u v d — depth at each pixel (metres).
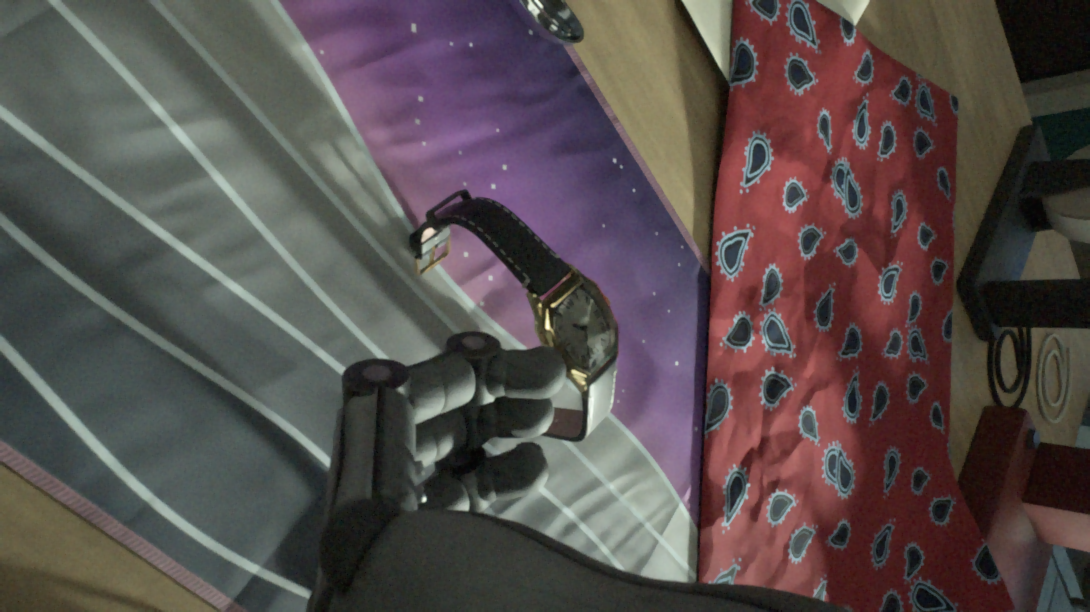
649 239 0.313
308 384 0.218
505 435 0.162
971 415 0.534
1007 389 0.569
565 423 0.244
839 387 0.412
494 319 0.261
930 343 0.488
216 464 0.201
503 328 0.263
